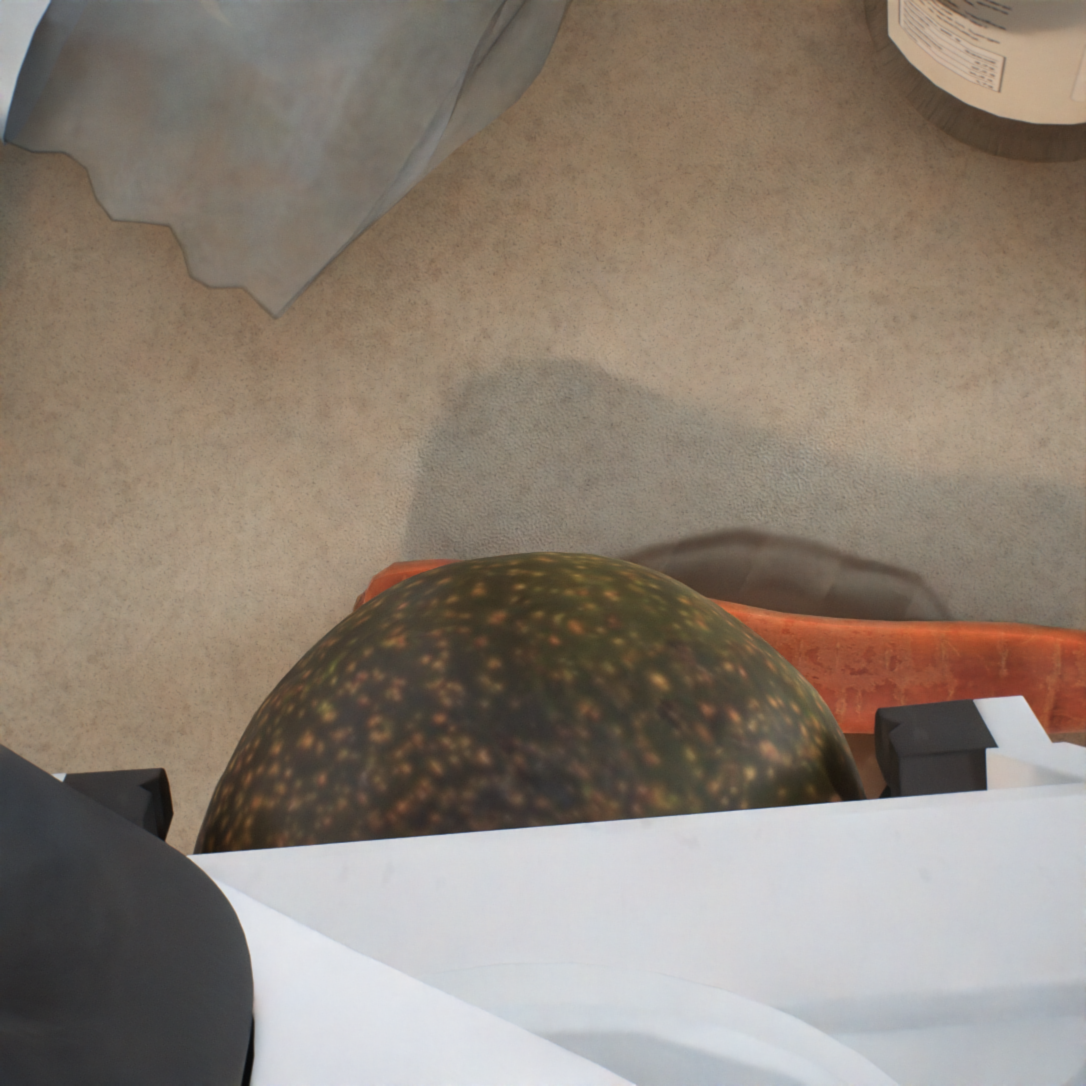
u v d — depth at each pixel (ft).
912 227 1.642
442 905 0.632
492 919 0.622
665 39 1.671
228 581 1.688
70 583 1.702
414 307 1.683
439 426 1.675
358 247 1.690
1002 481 1.625
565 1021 0.474
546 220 1.674
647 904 0.623
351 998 0.320
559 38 1.681
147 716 1.690
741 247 1.656
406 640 0.819
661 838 0.661
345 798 0.791
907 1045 0.562
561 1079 0.322
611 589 0.827
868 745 1.624
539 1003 0.476
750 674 0.819
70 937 0.293
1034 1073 0.545
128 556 1.698
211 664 1.686
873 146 1.649
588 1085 0.324
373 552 1.676
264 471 1.689
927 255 1.640
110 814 0.320
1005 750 0.786
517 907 0.628
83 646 1.698
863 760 1.623
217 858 0.676
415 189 1.687
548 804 0.770
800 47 1.659
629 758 0.776
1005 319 1.631
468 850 0.664
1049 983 0.568
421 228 1.685
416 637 0.818
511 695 0.787
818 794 0.810
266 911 0.329
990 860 0.632
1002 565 1.622
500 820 0.768
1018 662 1.552
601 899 0.628
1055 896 0.609
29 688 1.701
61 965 0.286
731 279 1.656
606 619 0.811
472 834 0.681
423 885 0.645
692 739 0.785
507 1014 0.474
